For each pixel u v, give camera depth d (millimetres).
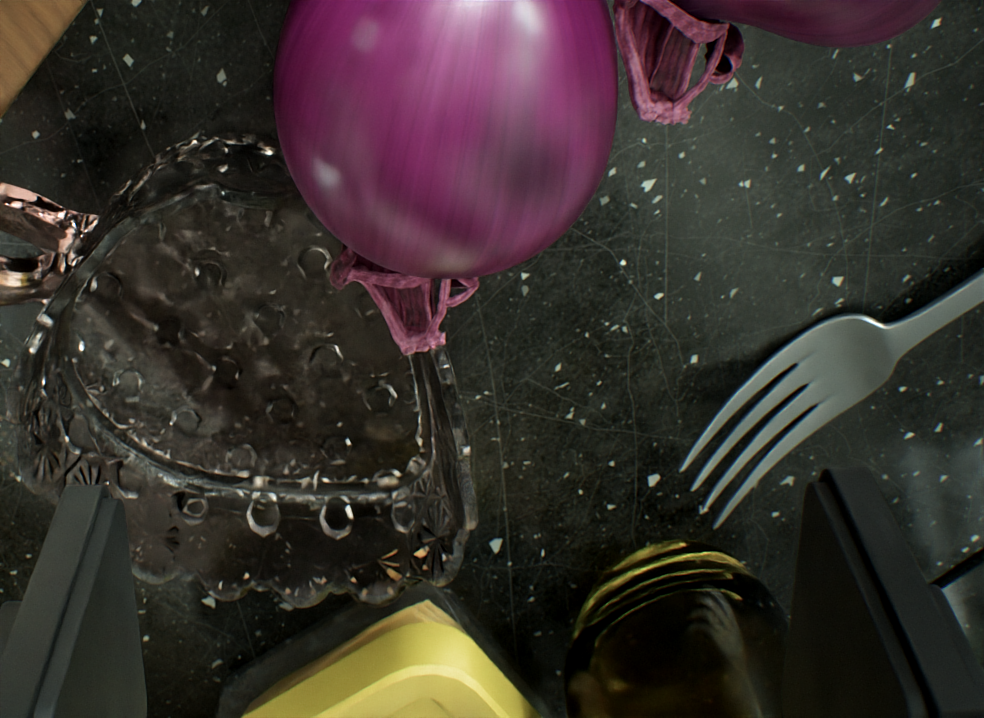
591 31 249
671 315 357
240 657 438
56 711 125
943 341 361
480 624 428
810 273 349
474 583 417
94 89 321
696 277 350
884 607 124
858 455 386
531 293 353
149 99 322
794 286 351
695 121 323
